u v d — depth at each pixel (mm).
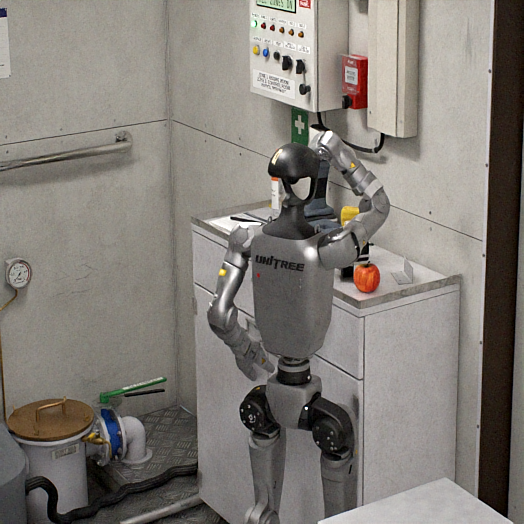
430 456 3566
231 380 3965
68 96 4578
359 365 3346
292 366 3276
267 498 3487
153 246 4912
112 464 4660
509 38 3249
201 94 4597
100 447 4563
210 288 3995
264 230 3210
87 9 4550
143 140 4790
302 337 3205
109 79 4657
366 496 3457
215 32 4445
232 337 3358
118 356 4925
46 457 4388
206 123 4597
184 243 4885
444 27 3397
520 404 3501
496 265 3394
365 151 3738
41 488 4421
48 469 4400
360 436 3401
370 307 3323
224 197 4563
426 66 3485
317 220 3807
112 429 4573
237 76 4361
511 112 3308
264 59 3950
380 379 3396
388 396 3426
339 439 3254
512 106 3306
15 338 4658
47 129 4558
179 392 5109
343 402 3434
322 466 3336
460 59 3361
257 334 3782
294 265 3157
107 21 4604
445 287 3463
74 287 4753
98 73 4627
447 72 3413
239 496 4033
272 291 3214
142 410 5041
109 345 4892
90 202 4717
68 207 4670
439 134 3480
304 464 3659
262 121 4263
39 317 4696
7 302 4579
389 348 3391
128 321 4918
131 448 4656
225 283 3261
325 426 3252
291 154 3126
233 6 4315
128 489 4437
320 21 3704
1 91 4429
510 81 3283
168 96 4807
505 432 3553
